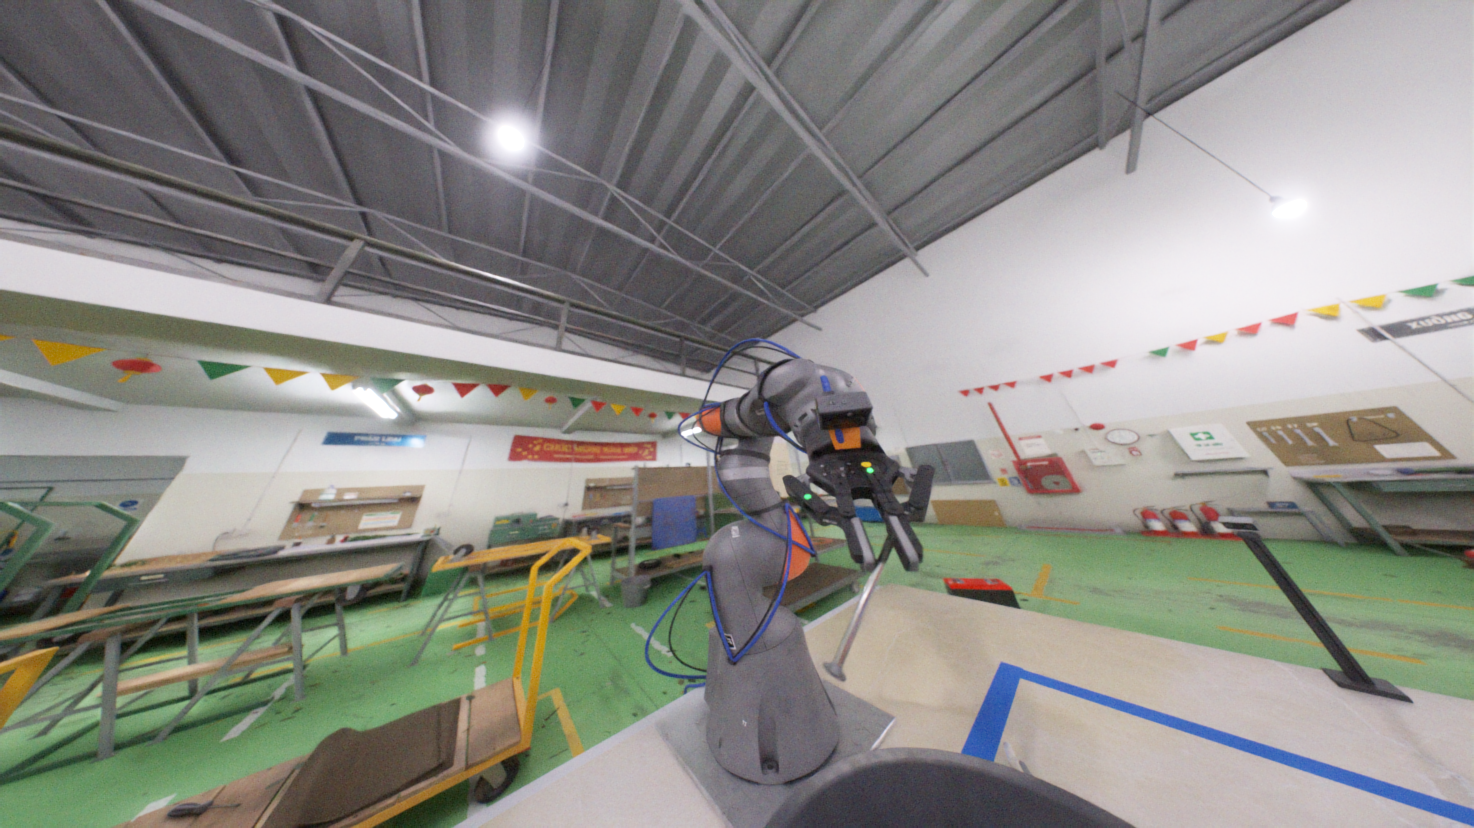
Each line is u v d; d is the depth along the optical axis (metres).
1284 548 2.947
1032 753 0.443
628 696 1.480
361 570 2.204
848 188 4.600
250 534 3.194
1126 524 4.054
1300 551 2.833
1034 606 2.115
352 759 1.016
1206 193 4.090
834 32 3.754
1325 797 0.362
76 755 1.316
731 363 12.423
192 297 1.631
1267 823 0.341
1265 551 0.604
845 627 0.853
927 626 0.826
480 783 1.005
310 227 2.121
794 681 0.496
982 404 5.554
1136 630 1.736
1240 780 0.388
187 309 1.605
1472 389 2.739
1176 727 0.469
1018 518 4.879
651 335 10.644
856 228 6.511
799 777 0.422
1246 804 0.361
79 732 1.465
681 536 3.318
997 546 3.760
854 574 2.571
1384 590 1.994
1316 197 3.487
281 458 3.505
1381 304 3.062
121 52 3.386
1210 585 2.250
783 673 0.497
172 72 3.590
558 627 2.318
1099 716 0.499
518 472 4.885
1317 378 3.279
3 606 3.672
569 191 5.573
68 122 3.866
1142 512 3.863
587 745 1.207
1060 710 0.516
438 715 1.208
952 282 6.385
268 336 1.803
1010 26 3.738
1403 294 3.036
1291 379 3.388
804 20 3.604
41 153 3.519
